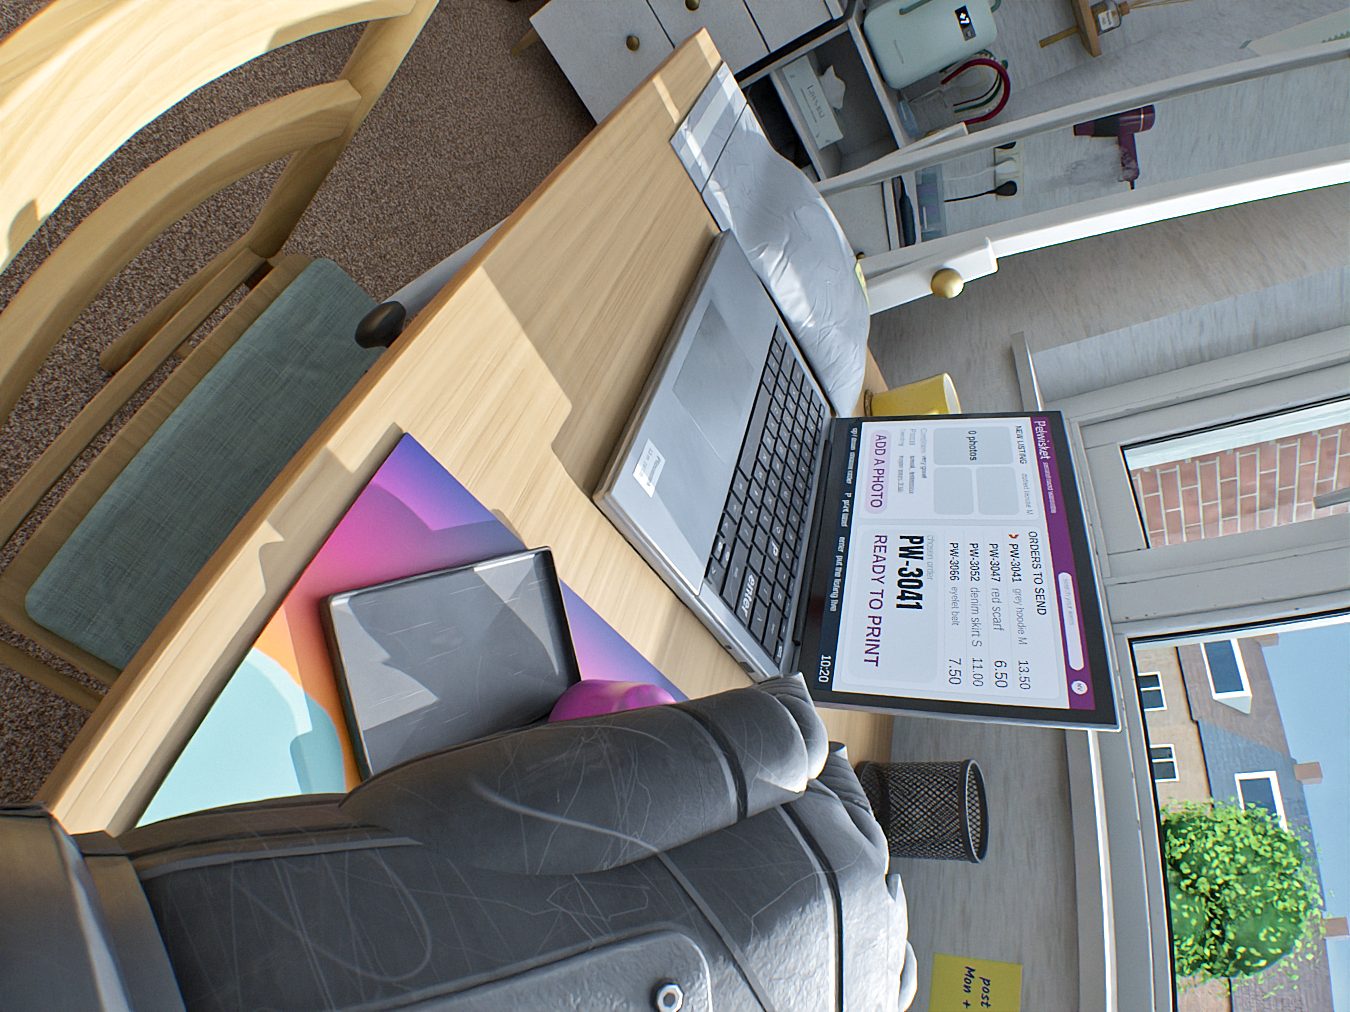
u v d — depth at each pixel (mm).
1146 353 922
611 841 63
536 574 297
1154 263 955
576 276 378
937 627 459
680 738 72
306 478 224
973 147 1030
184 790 170
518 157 1520
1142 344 914
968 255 787
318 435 245
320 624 215
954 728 667
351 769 212
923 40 1378
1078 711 388
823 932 66
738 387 485
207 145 317
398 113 1238
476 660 261
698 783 69
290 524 216
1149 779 617
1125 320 913
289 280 534
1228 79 843
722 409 457
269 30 267
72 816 147
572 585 323
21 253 687
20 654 510
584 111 1800
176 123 873
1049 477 524
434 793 60
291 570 213
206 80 252
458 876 55
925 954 537
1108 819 607
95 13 157
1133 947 521
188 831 52
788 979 63
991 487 534
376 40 377
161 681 174
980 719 405
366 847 53
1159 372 938
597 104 1589
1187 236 951
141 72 200
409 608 241
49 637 351
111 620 359
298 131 381
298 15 277
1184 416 881
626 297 417
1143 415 924
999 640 438
